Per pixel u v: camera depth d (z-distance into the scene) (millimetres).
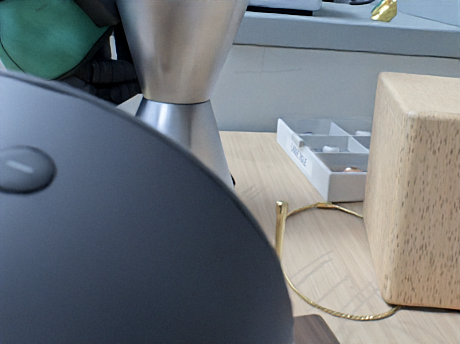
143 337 86
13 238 84
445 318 333
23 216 86
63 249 86
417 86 393
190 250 99
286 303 121
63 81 395
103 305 85
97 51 455
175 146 109
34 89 105
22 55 384
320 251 398
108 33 414
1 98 102
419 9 879
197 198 106
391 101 365
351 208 475
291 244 404
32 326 79
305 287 351
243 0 393
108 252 89
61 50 386
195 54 386
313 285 355
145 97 405
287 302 122
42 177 92
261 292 111
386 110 381
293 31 669
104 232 91
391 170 343
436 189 325
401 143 324
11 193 88
